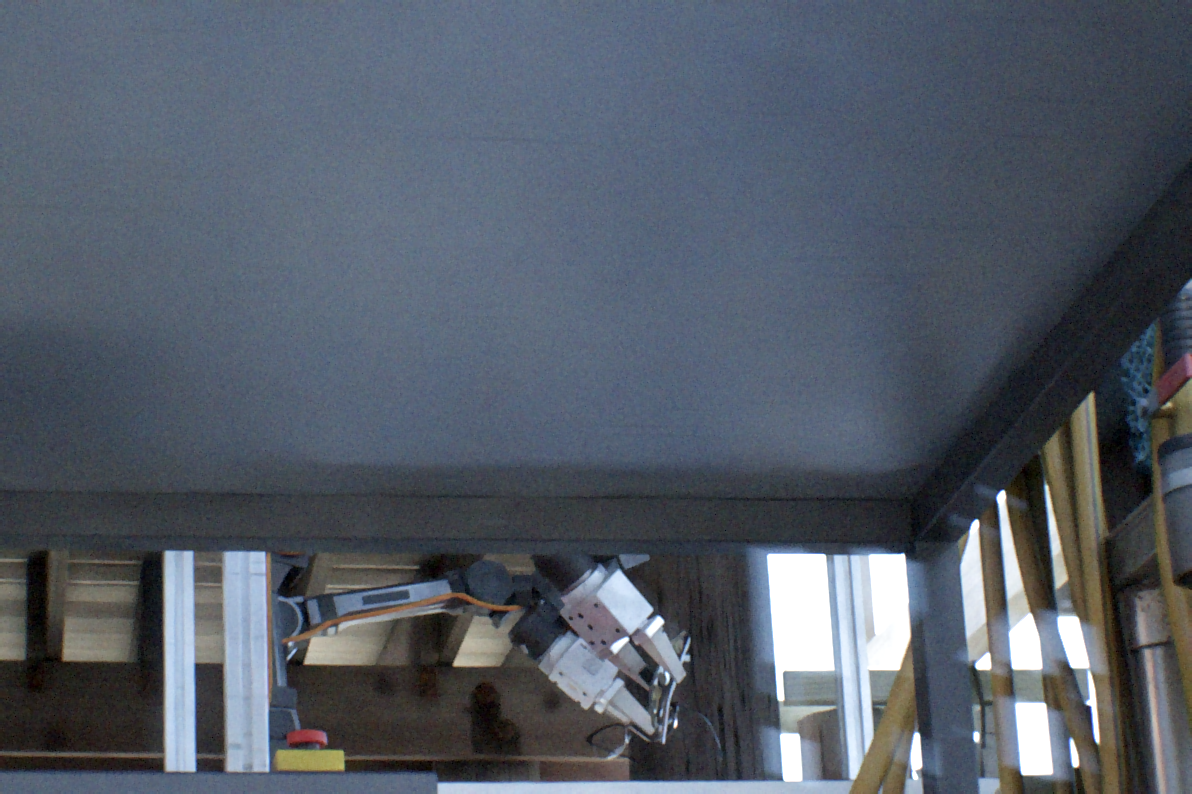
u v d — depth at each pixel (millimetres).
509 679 7276
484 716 7233
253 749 3015
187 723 4203
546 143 1628
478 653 8053
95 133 1589
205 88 1547
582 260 1779
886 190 1706
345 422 2014
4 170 1625
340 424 2017
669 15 1497
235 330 1854
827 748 7422
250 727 3031
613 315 1861
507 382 1959
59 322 1829
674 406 2014
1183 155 1678
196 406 1973
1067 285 1849
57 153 1609
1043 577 2871
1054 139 1652
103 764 7304
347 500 2148
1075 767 2880
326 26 1491
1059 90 1595
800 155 1657
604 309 1851
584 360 1929
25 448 2032
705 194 1700
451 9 1481
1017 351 1949
